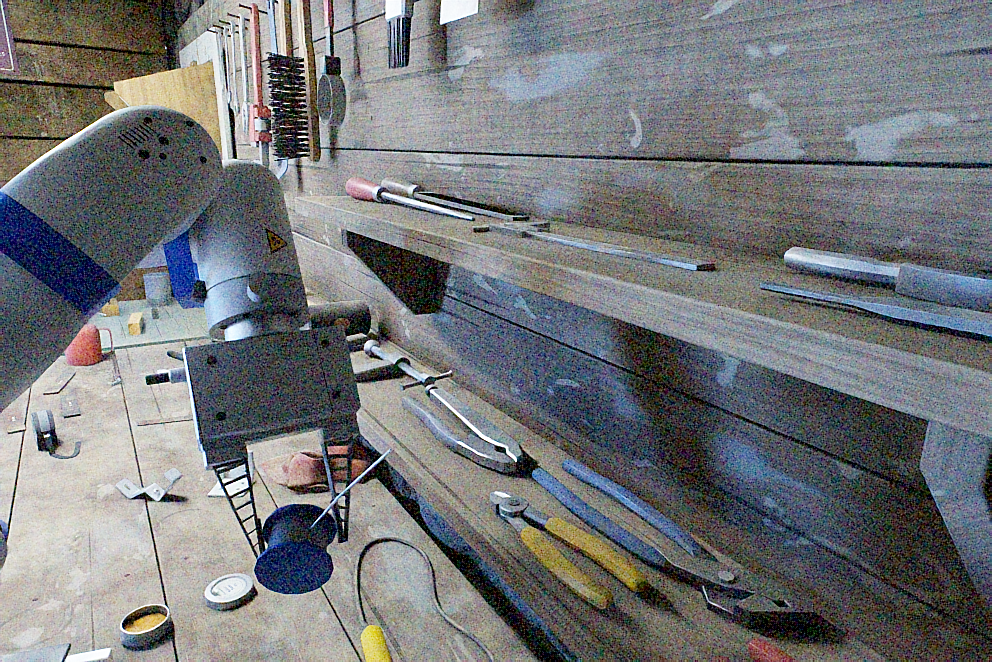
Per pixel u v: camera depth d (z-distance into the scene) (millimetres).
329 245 1246
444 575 951
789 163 466
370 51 965
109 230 385
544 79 624
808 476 438
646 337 550
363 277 1111
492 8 684
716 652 407
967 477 247
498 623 858
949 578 373
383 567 967
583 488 597
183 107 1952
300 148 1127
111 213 386
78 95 2749
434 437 695
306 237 1377
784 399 446
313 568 450
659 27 499
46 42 2832
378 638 746
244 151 1757
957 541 291
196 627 846
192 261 491
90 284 383
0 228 362
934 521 376
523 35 644
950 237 351
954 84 342
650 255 411
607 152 563
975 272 294
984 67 330
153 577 941
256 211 507
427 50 816
